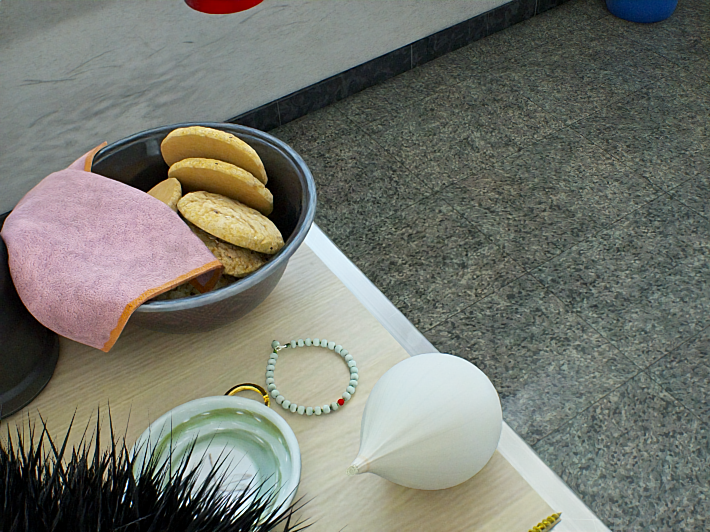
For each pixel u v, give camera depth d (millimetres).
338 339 529
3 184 1783
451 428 403
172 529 127
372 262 1770
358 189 1935
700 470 1397
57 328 468
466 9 2267
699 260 1728
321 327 536
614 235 1790
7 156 1749
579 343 1594
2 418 498
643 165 1944
